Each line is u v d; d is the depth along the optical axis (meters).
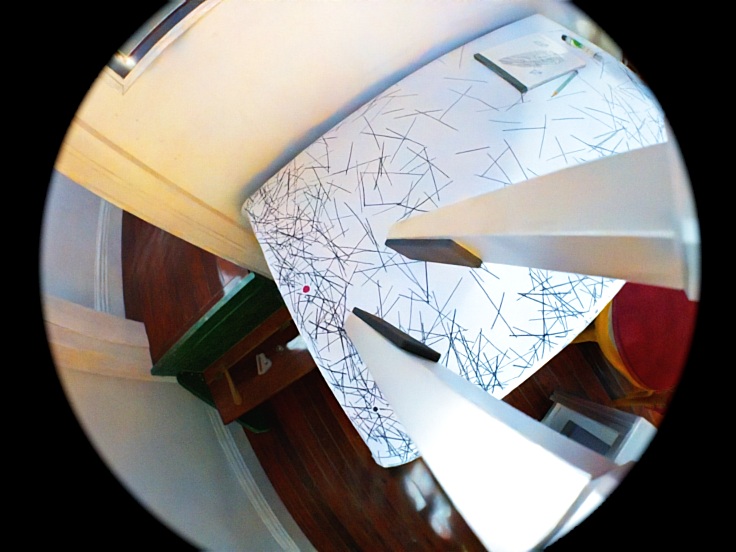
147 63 0.289
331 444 1.116
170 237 1.042
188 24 0.282
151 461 0.714
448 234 0.057
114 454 0.578
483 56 0.483
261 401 0.971
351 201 0.485
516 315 0.350
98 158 0.335
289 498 1.083
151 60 0.290
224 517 0.783
